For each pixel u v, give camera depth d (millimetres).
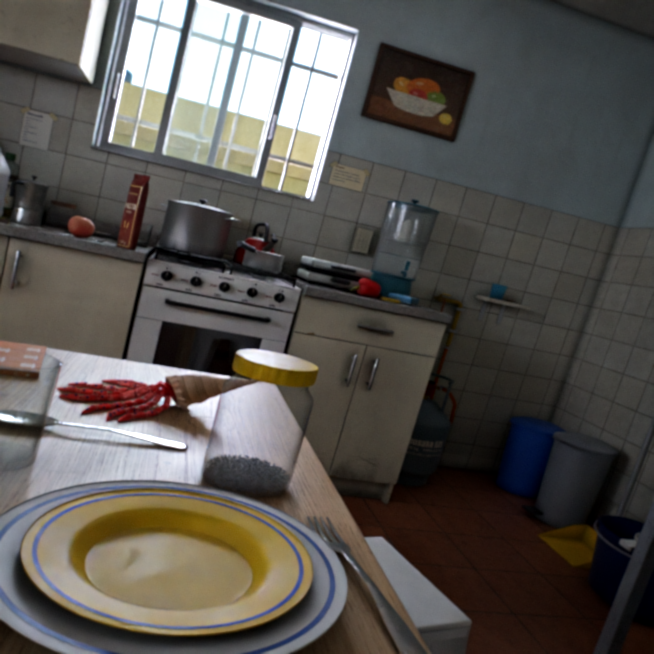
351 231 2722
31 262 1932
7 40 2019
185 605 381
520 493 2895
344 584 427
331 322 2198
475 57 2672
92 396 762
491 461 3162
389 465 2383
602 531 2068
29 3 2009
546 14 2698
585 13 2731
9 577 357
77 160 2413
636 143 2937
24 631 314
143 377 930
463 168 2775
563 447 2562
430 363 2322
